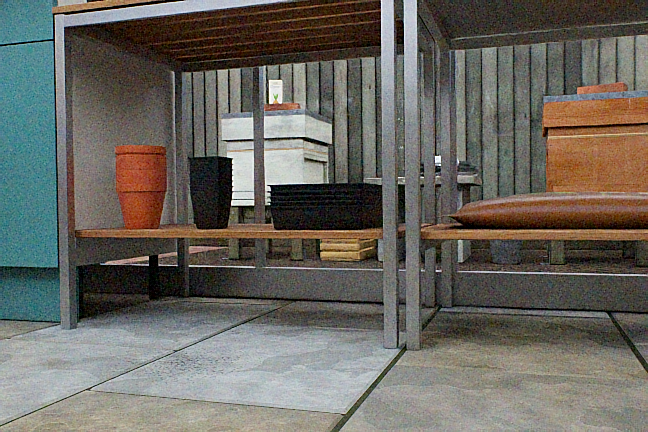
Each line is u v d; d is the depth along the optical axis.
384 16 1.339
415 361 1.246
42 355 1.330
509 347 1.357
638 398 0.994
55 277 1.703
